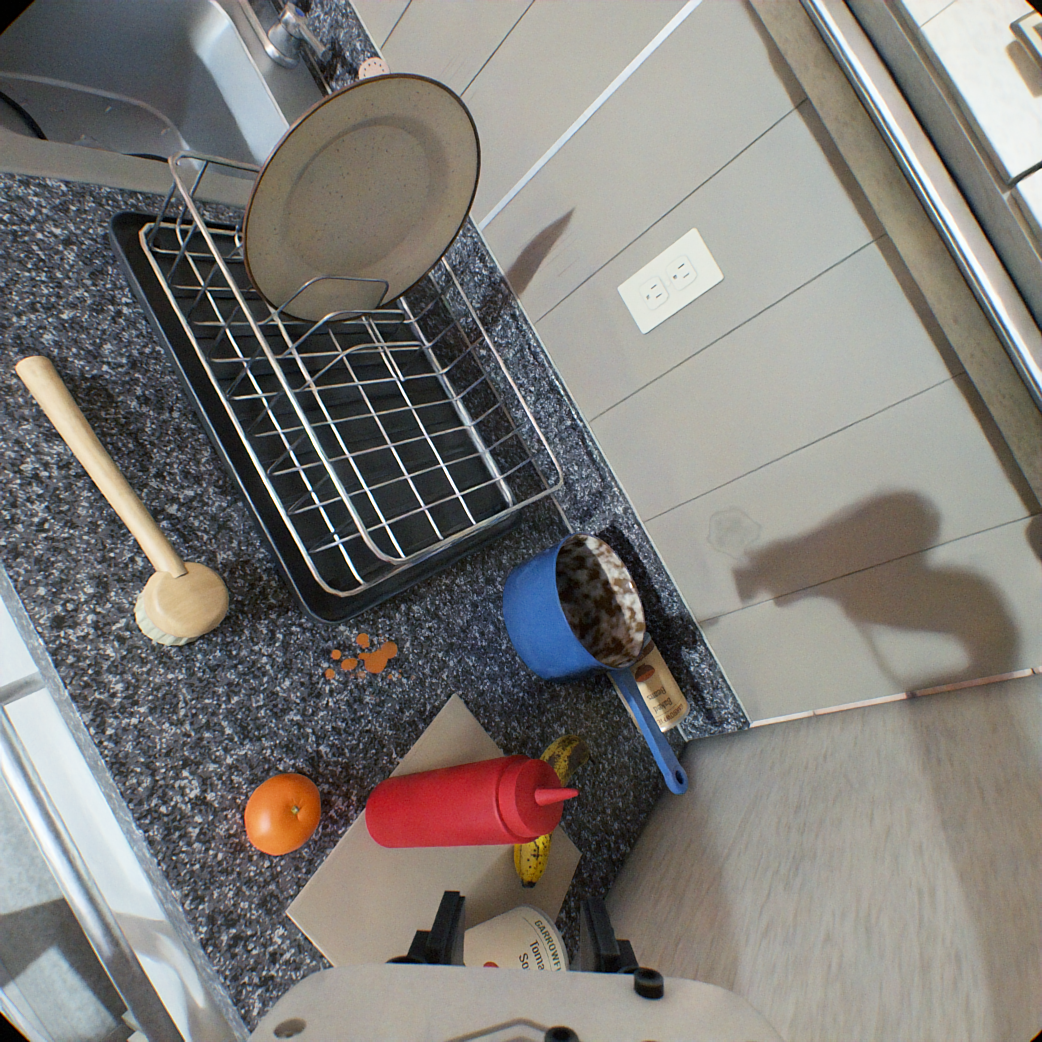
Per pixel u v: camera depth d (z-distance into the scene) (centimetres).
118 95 79.6
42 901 92.0
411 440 63.8
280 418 55.3
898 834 49.9
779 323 63.3
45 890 92.8
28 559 37.0
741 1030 10.1
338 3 80.6
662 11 60.7
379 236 58.6
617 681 65.3
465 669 59.9
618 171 67.9
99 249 49.2
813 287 60.6
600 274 72.7
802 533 68.3
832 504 65.6
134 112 80.9
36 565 37.2
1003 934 37.5
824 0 36.1
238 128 79.0
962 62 26.0
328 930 40.5
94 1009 90.7
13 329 41.7
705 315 67.3
